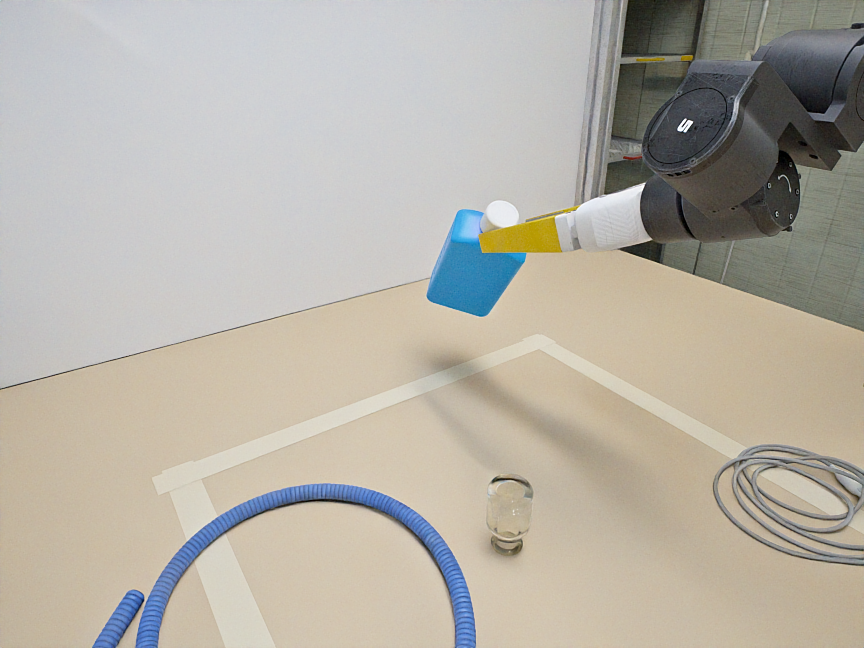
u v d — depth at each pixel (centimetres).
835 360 74.6
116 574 45.6
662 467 56.4
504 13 90.9
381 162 88.1
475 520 50.4
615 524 49.8
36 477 55.8
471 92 92.7
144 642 38.8
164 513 51.4
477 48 90.4
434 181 94.8
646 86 208.3
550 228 45.8
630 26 207.4
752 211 36.3
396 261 96.3
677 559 46.4
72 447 59.9
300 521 50.4
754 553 46.9
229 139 74.6
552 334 81.8
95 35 62.9
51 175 65.2
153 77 67.4
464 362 74.9
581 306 90.2
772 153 33.7
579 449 58.9
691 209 39.1
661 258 213.4
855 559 45.8
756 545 47.6
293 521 50.4
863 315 171.0
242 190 77.8
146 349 78.2
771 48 37.3
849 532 48.8
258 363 75.1
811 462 56.8
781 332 81.8
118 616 40.6
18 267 66.6
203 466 57.0
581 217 42.9
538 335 81.5
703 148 32.1
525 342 79.6
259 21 71.6
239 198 78.0
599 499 52.5
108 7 62.7
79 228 68.7
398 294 95.0
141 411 65.6
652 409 65.1
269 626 41.4
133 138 68.5
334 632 40.9
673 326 83.8
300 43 75.2
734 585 44.2
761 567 45.7
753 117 32.5
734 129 31.4
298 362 75.3
